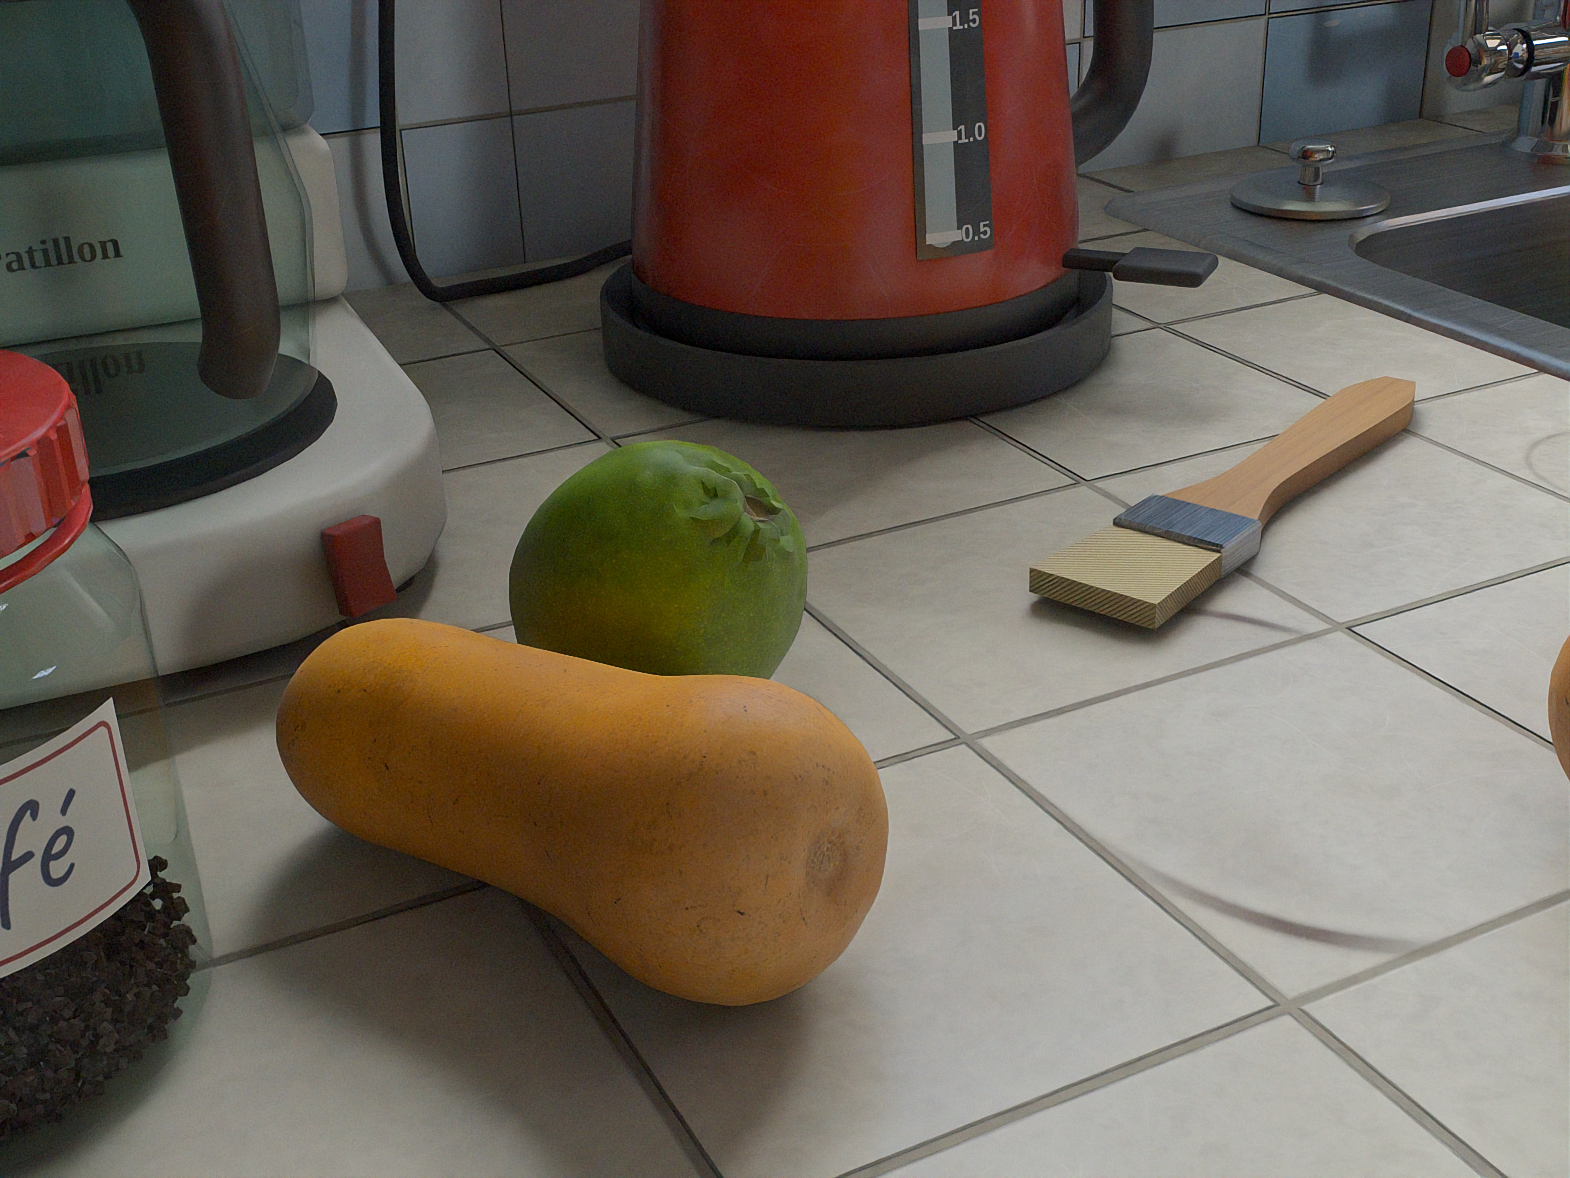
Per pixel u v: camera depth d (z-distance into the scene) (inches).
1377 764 15.94
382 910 14.47
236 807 15.88
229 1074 12.79
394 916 14.39
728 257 23.42
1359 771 15.85
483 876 13.80
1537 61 33.21
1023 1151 11.89
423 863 15.03
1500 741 16.22
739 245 23.29
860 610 18.88
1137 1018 13.03
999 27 22.63
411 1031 13.15
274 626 17.73
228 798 16.02
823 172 22.64
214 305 15.68
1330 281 27.99
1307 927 13.87
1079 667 17.66
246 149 15.35
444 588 19.65
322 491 17.89
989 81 22.73
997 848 14.98
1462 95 38.74
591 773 12.56
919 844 15.06
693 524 15.28
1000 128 23.01
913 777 15.98
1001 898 14.36
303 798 15.98
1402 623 18.27
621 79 30.30
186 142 15.10
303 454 18.70
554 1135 12.16
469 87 29.22
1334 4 36.34
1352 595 18.85
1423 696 16.96
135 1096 12.62
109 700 11.62
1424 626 18.19
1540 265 33.00
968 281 23.37
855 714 16.99
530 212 30.45
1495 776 15.71
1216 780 15.79
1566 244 33.12
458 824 13.49
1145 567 18.76
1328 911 14.08
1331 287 27.87
